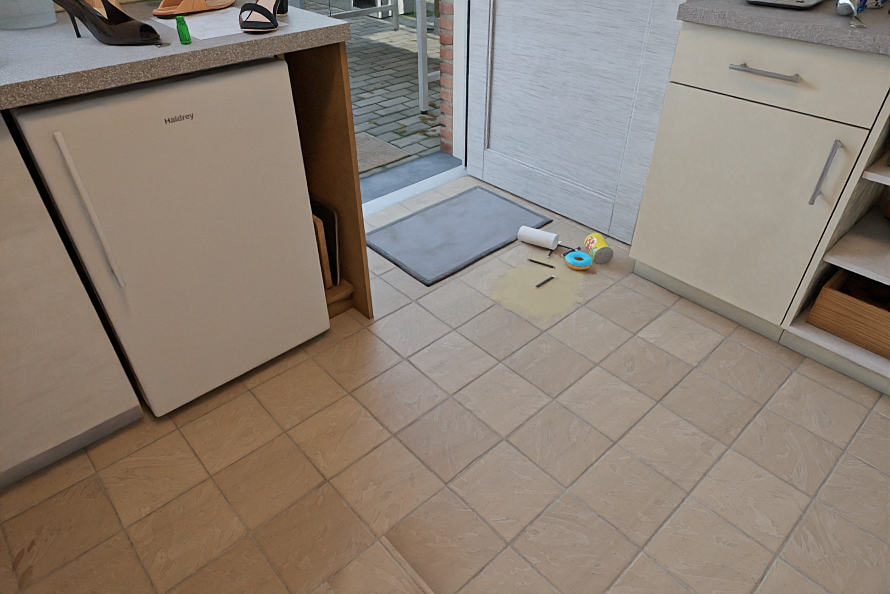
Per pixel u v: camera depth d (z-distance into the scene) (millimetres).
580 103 2122
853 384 1627
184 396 1504
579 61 2052
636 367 1685
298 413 1547
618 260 2145
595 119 2104
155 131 1161
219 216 1341
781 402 1573
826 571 1196
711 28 1479
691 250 1789
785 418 1529
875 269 1456
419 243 2235
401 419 1529
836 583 1176
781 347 1753
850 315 1564
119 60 1065
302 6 5932
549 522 1288
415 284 2025
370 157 2902
